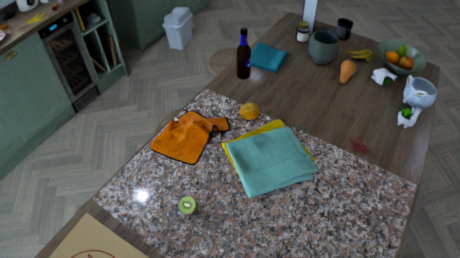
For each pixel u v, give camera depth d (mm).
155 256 770
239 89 1204
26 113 1958
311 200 871
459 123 2260
